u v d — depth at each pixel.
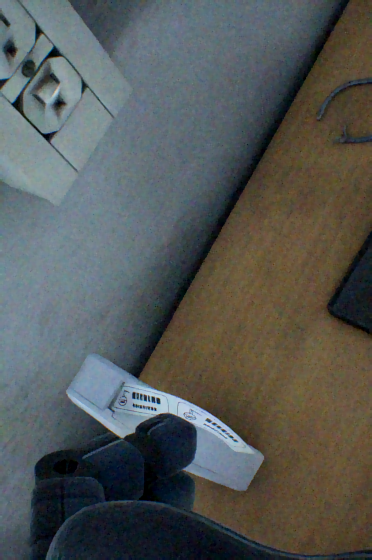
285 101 0.527
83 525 0.102
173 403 0.274
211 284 0.465
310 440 0.381
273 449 0.389
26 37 0.259
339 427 0.376
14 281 0.356
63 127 0.293
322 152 0.474
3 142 0.269
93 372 0.313
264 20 0.468
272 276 0.446
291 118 0.503
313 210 0.455
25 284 0.363
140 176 0.413
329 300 0.418
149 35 0.379
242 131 0.490
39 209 0.355
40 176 0.291
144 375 0.456
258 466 0.372
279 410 0.399
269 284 0.444
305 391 0.397
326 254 0.434
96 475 0.152
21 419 0.393
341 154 0.466
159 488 0.179
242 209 0.484
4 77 0.257
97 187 0.386
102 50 0.296
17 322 0.367
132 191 0.412
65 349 0.407
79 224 0.383
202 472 0.316
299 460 0.378
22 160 0.280
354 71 0.496
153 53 0.386
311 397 0.393
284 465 0.381
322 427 0.381
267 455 0.389
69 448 0.441
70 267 0.388
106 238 0.406
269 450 0.390
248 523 0.374
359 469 0.359
